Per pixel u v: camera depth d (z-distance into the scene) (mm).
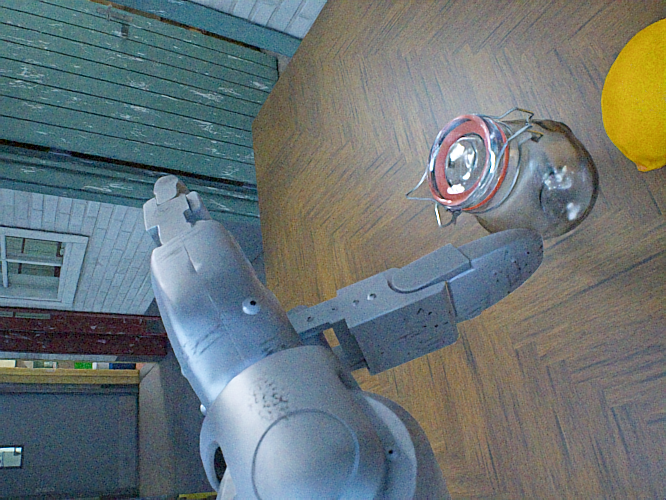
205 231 189
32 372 5196
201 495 3439
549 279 390
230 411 131
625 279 336
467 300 175
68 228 2406
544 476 370
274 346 151
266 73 2968
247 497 110
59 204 2204
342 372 144
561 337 375
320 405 121
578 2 389
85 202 2216
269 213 893
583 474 343
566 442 359
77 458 5225
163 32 2681
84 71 2305
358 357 179
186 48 2718
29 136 2022
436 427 478
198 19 1415
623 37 353
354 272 634
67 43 2321
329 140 731
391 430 118
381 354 173
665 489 293
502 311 427
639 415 315
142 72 2486
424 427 493
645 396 314
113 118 2287
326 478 104
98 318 4468
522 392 399
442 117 522
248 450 118
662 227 317
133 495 5262
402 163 574
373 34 659
